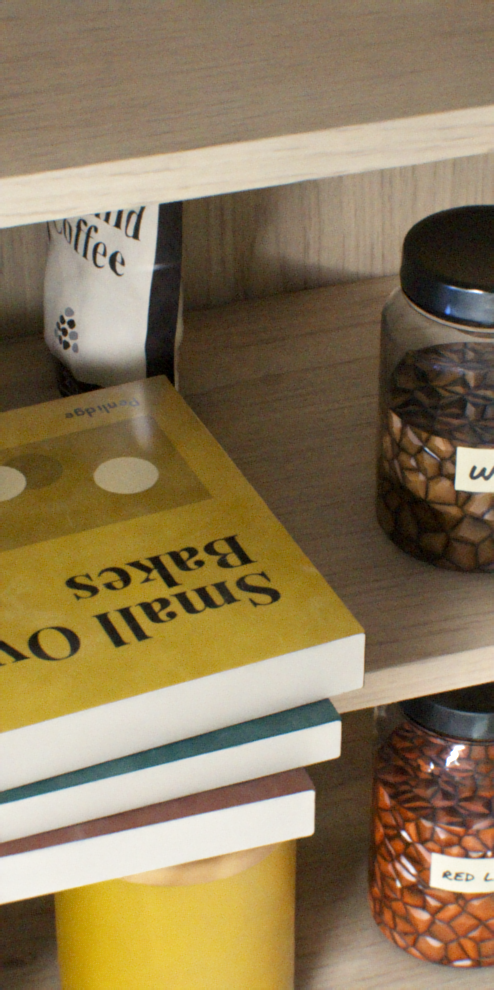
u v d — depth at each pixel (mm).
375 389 1138
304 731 889
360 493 1073
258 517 946
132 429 994
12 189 811
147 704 866
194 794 887
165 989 1071
